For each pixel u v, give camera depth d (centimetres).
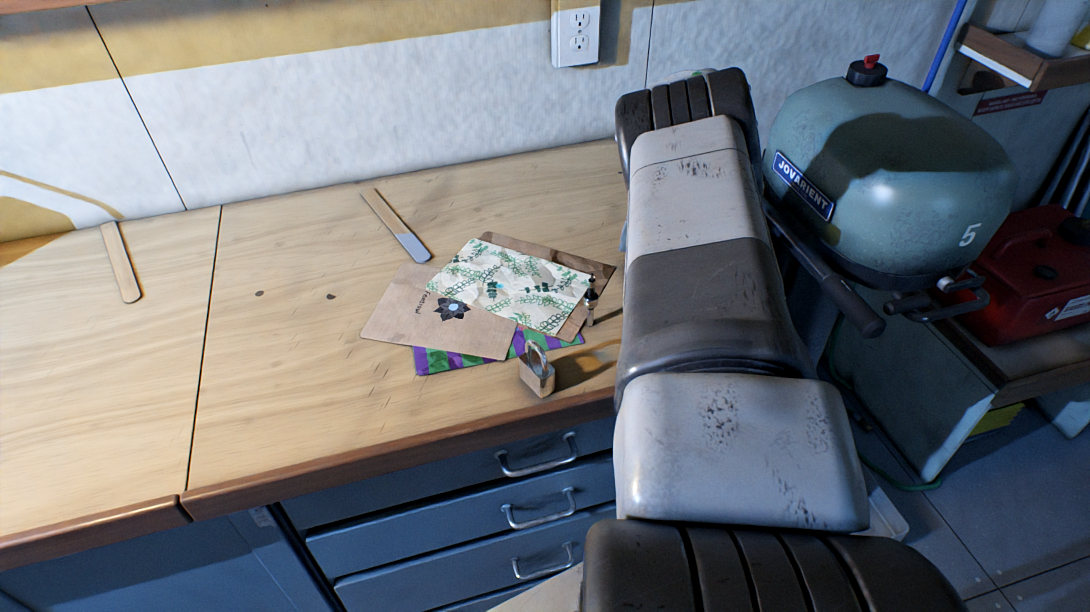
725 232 32.4
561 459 87.8
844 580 19.0
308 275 99.3
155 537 81.3
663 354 26.4
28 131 97.3
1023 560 157.0
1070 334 154.3
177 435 78.4
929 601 18.3
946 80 142.1
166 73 97.3
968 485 171.9
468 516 98.5
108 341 90.2
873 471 175.7
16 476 74.8
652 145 41.8
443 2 101.6
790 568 19.4
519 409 78.2
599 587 18.9
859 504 22.0
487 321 90.7
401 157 117.8
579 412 79.9
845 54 129.8
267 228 108.3
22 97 94.0
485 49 108.6
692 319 28.3
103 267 102.0
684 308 29.0
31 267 102.4
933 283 101.1
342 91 106.6
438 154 119.5
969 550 159.2
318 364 86.2
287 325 91.6
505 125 119.3
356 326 91.1
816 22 122.9
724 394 24.0
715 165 37.6
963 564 156.7
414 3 100.5
